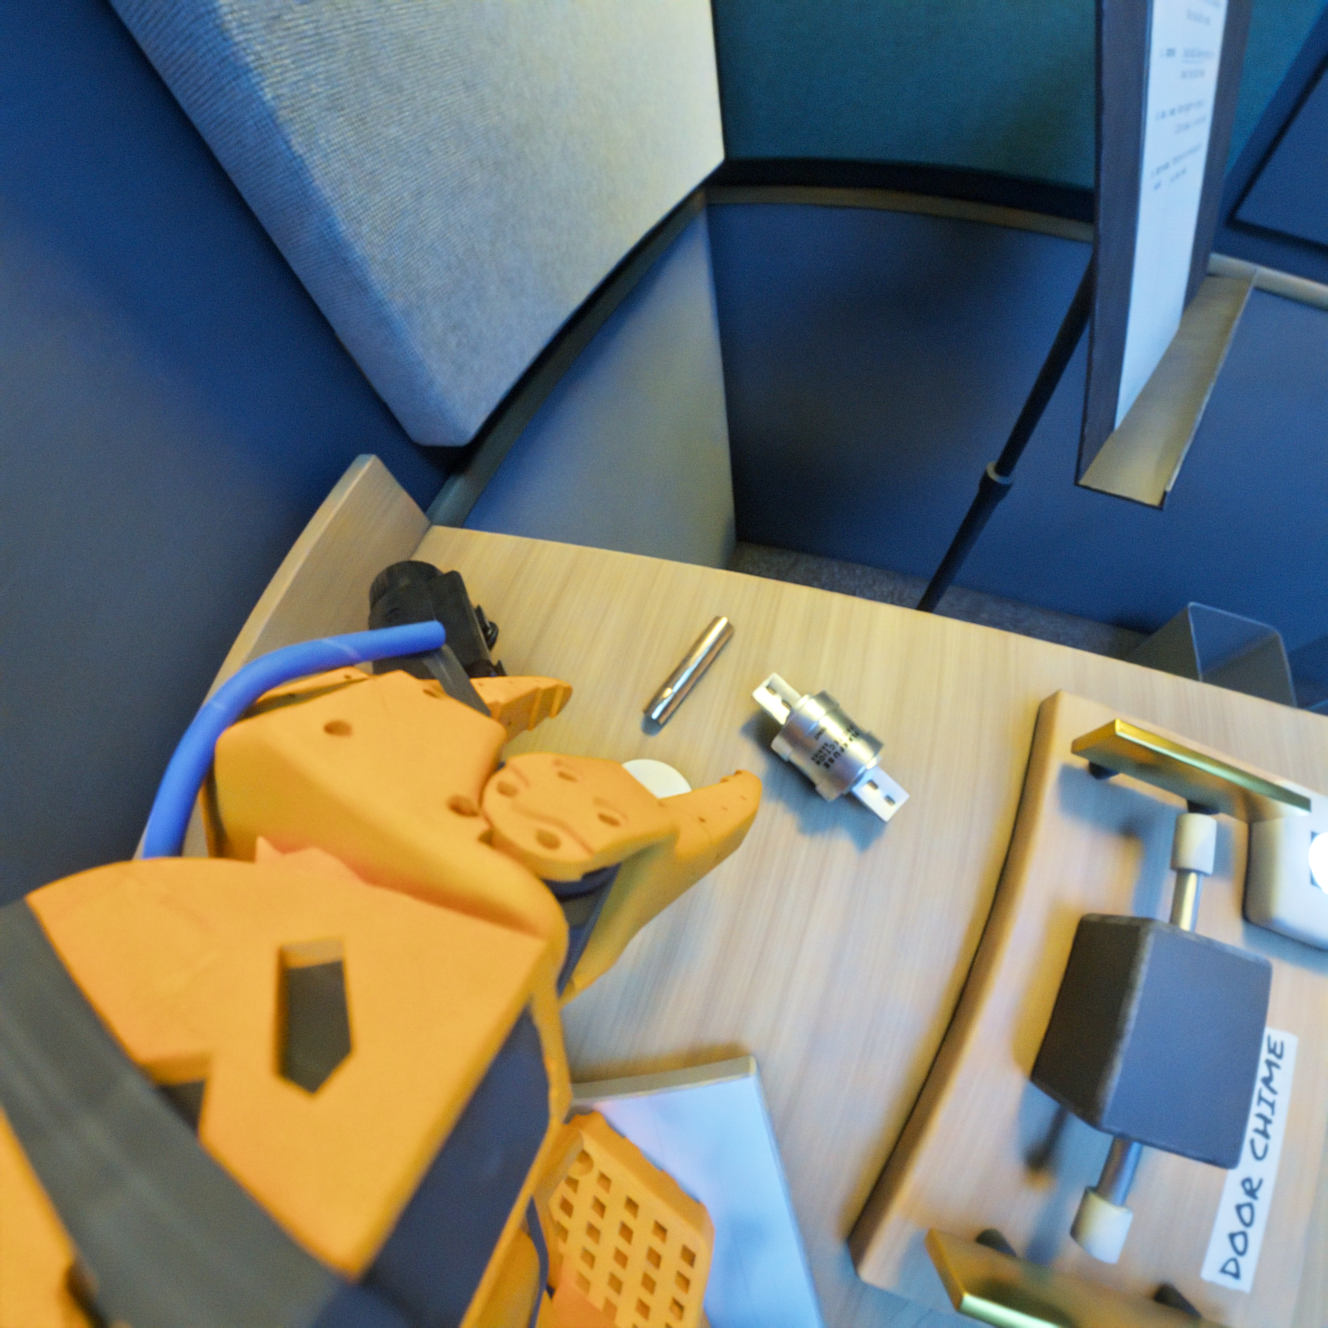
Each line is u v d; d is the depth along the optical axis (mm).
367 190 134
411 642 82
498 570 243
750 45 337
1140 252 147
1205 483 610
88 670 128
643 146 297
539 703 130
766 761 182
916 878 154
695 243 566
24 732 107
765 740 185
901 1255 87
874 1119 120
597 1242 91
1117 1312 57
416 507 253
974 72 297
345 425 222
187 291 126
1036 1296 62
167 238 111
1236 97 179
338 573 213
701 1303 80
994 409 702
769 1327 81
